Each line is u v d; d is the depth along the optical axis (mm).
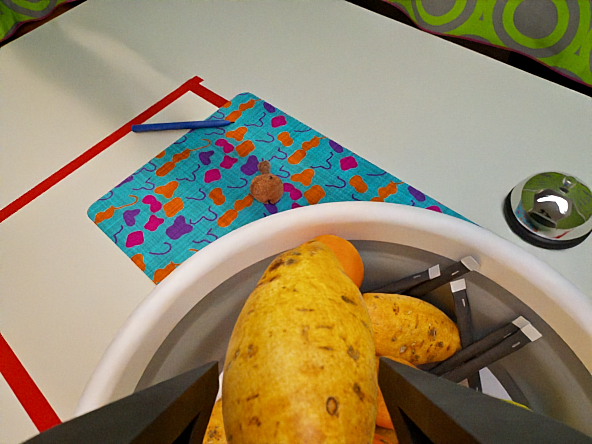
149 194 520
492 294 330
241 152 544
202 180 524
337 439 116
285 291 145
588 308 276
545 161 496
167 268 460
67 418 387
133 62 675
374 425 132
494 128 531
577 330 283
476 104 556
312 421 116
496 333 318
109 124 600
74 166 560
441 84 583
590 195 416
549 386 308
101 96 636
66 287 462
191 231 484
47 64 693
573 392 293
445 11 612
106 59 686
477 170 498
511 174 490
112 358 287
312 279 151
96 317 439
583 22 514
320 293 146
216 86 624
